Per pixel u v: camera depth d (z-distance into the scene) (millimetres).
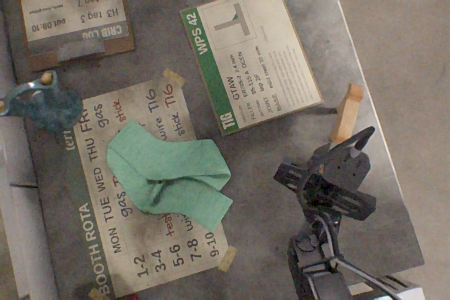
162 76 692
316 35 702
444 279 1377
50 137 676
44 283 635
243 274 644
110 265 646
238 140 676
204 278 643
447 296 1369
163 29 704
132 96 686
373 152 673
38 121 608
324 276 363
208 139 666
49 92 562
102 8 705
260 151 673
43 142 675
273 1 709
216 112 680
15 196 617
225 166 655
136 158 666
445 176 1427
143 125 678
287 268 646
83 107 660
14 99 538
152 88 688
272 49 696
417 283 1375
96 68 694
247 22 703
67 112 620
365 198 489
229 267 646
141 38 702
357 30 1506
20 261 585
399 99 1468
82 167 668
